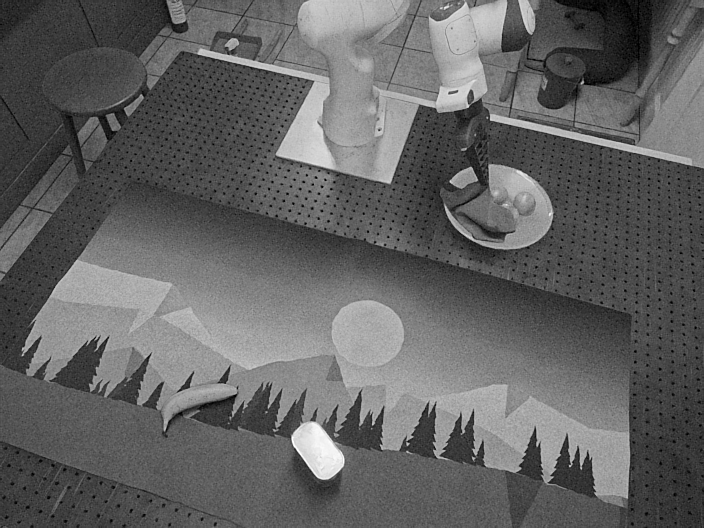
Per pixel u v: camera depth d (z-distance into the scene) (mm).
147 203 1309
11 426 1011
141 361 1086
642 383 1089
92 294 1161
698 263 1253
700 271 1240
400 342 1122
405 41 2895
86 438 1002
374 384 1065
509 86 2565
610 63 2604
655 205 1346
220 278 1197
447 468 985
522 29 1011
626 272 1236
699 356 1124
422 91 2675
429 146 1441
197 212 1297
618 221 1315
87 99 1668
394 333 1133
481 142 1140
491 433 1022
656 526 945
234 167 1384
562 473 987
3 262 2076
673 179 1395
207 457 988
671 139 1777
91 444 996
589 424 1036
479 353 1112
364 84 1279
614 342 1133
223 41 2851
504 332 1139
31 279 1189
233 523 932
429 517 941
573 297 1195
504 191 1279
